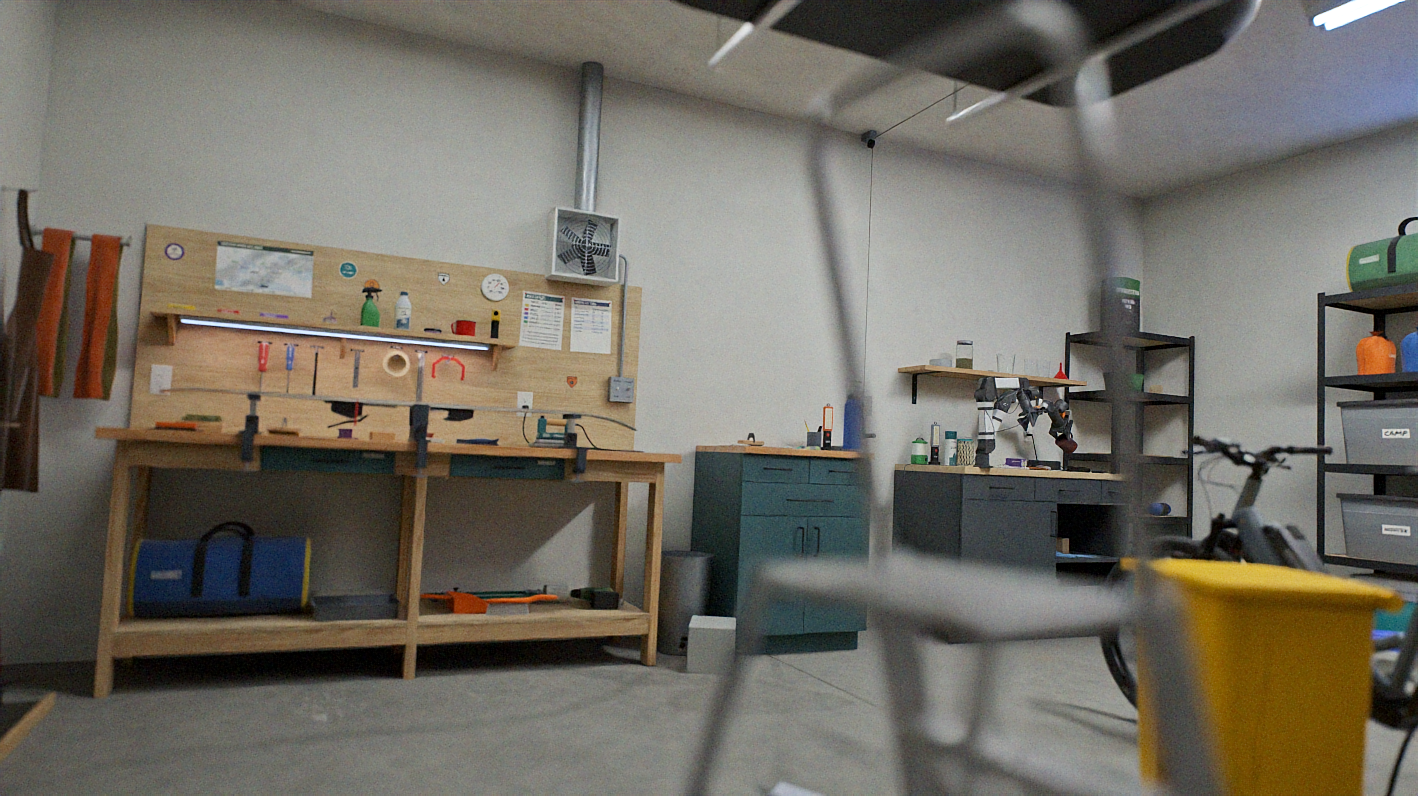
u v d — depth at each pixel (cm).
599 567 426.2
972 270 528.3
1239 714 204.1
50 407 338.9
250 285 366.8
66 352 341.6
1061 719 321.4
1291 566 272.1
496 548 406.4
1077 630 73.7
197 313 346.0
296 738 263.1
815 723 302.5
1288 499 491.4
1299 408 489.3
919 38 253.6
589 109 419.5
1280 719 203.8
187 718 276.9
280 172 375.1
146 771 232.2
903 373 504.6
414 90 399.1
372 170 390.4
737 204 464.7
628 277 438.0
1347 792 203.7
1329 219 481.5
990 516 452.7
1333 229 479.3
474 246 407.5
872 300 497.7
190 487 357.0
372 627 329.4
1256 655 204.5
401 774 238.4
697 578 397.7
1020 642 462.7
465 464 345.7
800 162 481.6
